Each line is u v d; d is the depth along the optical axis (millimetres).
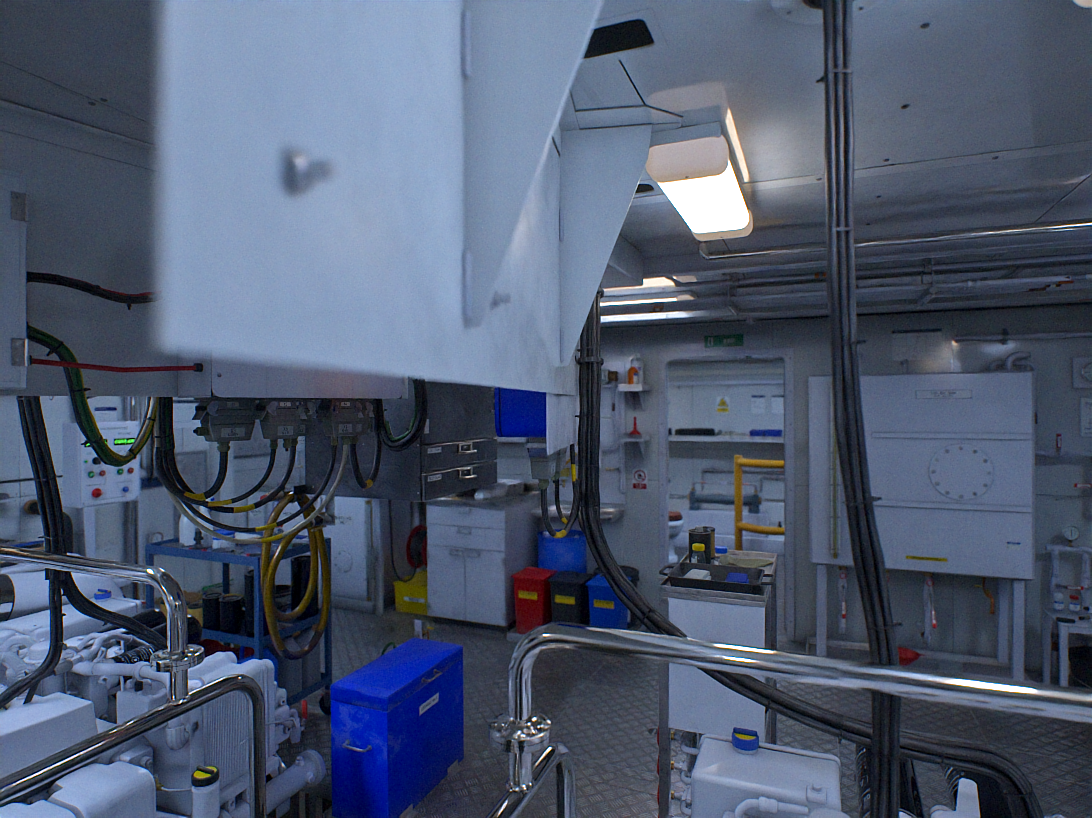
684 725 1942
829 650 4149
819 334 4285
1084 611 3509
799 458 4336
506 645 4316
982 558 3534
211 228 310
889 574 4130
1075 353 3750
